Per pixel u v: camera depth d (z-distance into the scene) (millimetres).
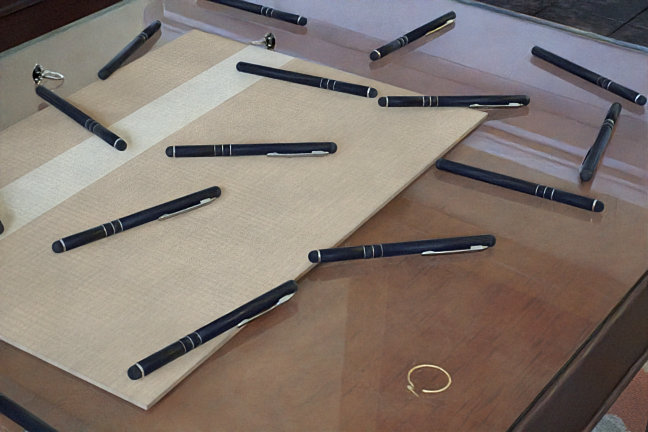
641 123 950
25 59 1037
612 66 1042
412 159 876
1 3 1175
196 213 809
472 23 1119
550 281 762
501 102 951
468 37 1091
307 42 1076
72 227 791
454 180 870
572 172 882
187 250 770
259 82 983
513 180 842
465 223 820
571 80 1016
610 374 810
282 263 759
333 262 777
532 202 845
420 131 914
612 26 2192
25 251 766
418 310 734
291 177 852
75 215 804
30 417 624
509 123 947
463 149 910
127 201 821
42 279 740
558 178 874
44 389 666
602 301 745
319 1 1160
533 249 794
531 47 1074
